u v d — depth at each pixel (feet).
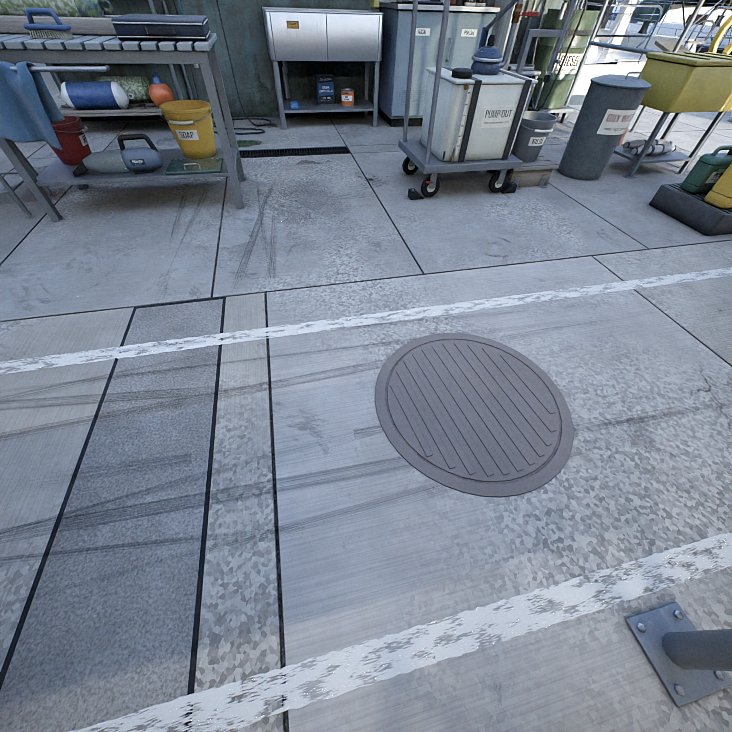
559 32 6.270
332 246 5.804
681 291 5.183
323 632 2.308
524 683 2.164
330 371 3.895
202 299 4.760
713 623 2.402
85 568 2.520
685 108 7.419
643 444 3.363
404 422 3.447
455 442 3.301
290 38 9.028
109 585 2.453
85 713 2.021
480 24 9.530
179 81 10.398
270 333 4.288
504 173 7.246
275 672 2.163
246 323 4.411
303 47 9.217
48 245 5.569
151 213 6.449
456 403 3.625
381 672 2.177
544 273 5.417
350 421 3.449
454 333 4.379
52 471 3.012
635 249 6.029
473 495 2.972
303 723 2.019
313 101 11.157
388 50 10.077
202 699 2.072
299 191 7.349
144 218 6.304
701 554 2.703
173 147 9.101
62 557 2.563
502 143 6.798
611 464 3.208
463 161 6.863
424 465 3.138
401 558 2.624
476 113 6.282
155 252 5.516
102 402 3.517
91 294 4.729
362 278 5.180
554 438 3.370
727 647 1.893
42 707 2.032
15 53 4.563
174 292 4.813
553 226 6.552
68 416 3.396
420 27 9.287
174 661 2.187
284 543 2.672
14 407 3.449
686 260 5.819
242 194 7.159
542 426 3.461
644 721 2.065
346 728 2.010
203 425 3.367
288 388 3.712
